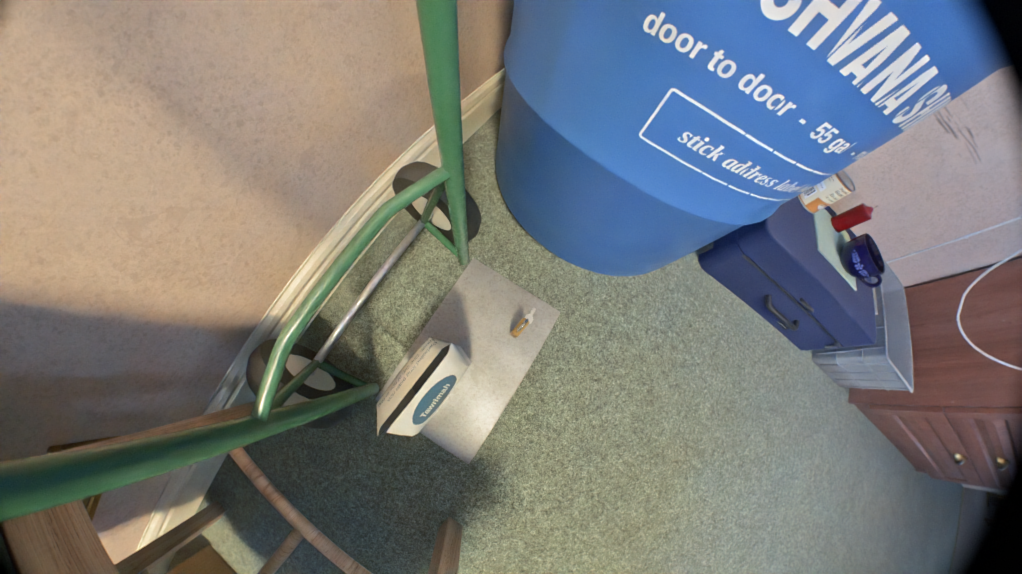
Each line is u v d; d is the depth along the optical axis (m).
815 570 0.272
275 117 0.225
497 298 0.510
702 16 0.106
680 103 0.164
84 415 0.119
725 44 0.110
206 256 0.228
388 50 0.296
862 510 0.313
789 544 0.318
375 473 0.394
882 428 0.387
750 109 0.133
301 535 0.198
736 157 0.173
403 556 0.341
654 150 0.215
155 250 0.168
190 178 0.175
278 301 0.376
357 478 0.388
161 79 0.110
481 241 0.554
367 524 0.358
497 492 0.395
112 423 0.152
